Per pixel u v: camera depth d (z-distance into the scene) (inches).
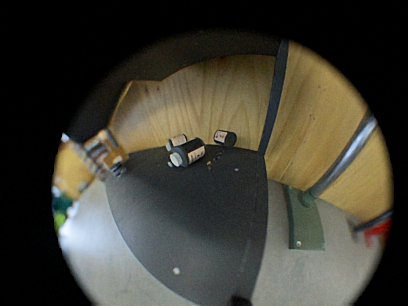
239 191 8.07
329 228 10.83
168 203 7.12
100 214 11.34
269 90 5.50
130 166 14.23
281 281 7.09
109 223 10.73
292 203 14.81
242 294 2.88
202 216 6.45
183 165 10.43
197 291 2.93
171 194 7.82
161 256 4.15
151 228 5.42
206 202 7.28
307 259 8.29
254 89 6.22
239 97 8.22
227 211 6.75
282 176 18.92
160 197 7.56
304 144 10.16
